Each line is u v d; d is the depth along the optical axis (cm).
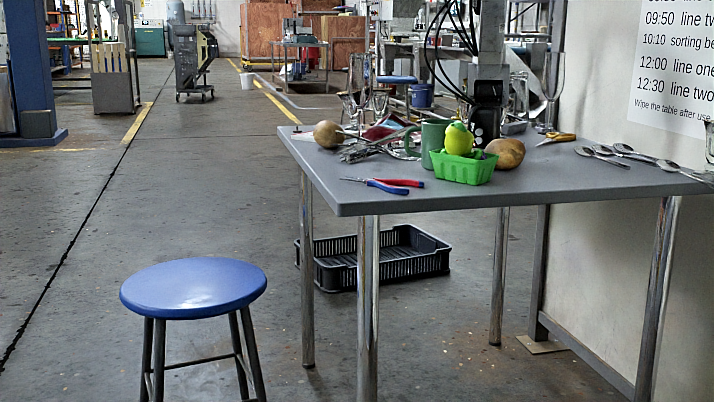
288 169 467.9
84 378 188.1
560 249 195.1
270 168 470.8
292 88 1093.6
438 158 118.1
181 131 634.3
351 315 230.8
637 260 160.2
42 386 183.8
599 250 175.6
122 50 725.7
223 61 1940.6
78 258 285.3
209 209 363.6
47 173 449.1
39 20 545.4
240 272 146.1
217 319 226.8
